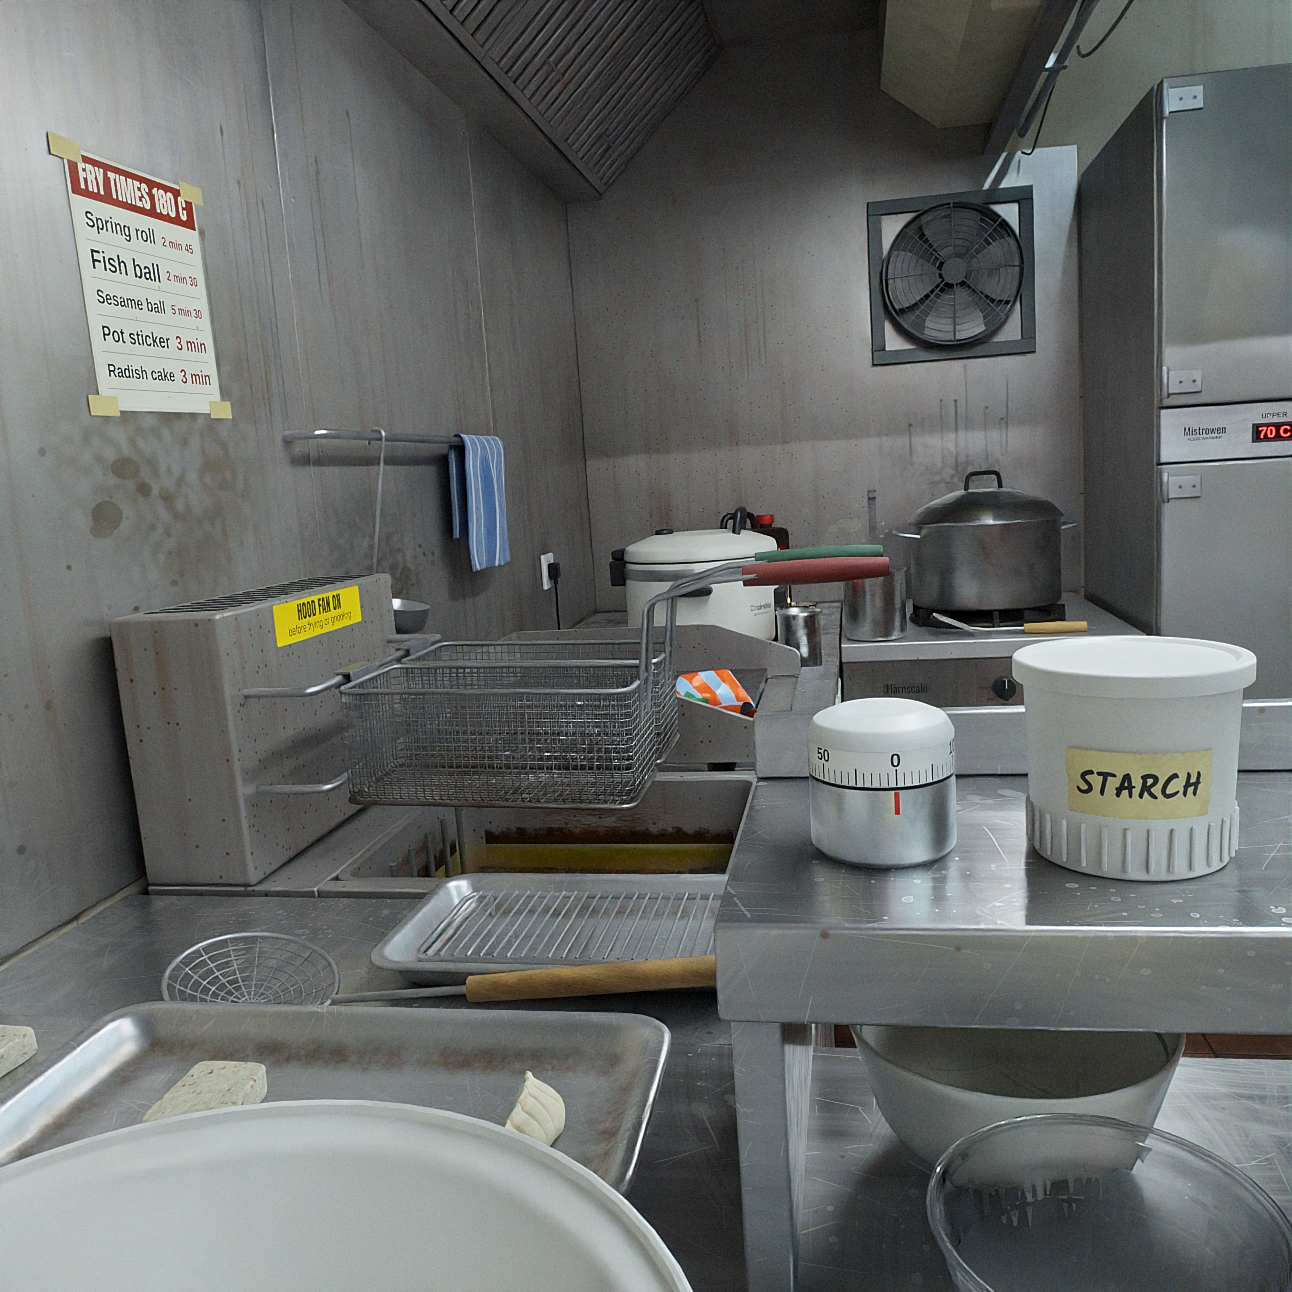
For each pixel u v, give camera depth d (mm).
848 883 424
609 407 3015
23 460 970
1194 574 2113
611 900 944
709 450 2983
